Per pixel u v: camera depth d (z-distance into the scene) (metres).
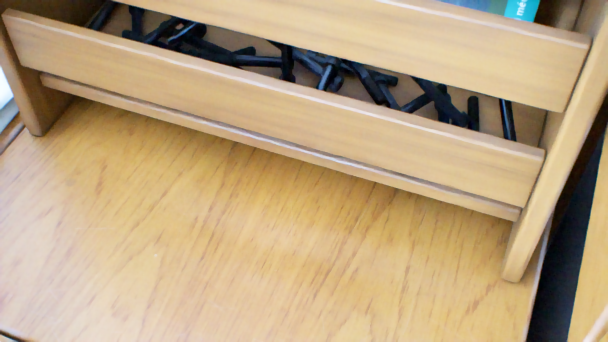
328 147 0.464
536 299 0.881
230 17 0.410
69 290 0.488
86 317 0.475
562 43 0.344
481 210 0.475
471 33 0.359
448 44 0.369
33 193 0.540
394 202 0.535
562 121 0.375
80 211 0.530
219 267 0.499
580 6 0.500
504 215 0.470
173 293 0.486
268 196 0.538
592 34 0.357
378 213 0.529
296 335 0.467
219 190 0.542
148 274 0.496
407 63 0.388
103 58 0.480
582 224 0.708
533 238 0.447
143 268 0.499
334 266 0.500
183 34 0.521
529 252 0.459
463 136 0.416
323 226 0.521
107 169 0.555
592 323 0.255
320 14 0.385
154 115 0.528
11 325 0.471
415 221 0.524
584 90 0.351
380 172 0.484
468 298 0.484
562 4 0.504
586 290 0.285
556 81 0.362
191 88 0.470
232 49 0.562
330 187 0.544
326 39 0.396
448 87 0.535
